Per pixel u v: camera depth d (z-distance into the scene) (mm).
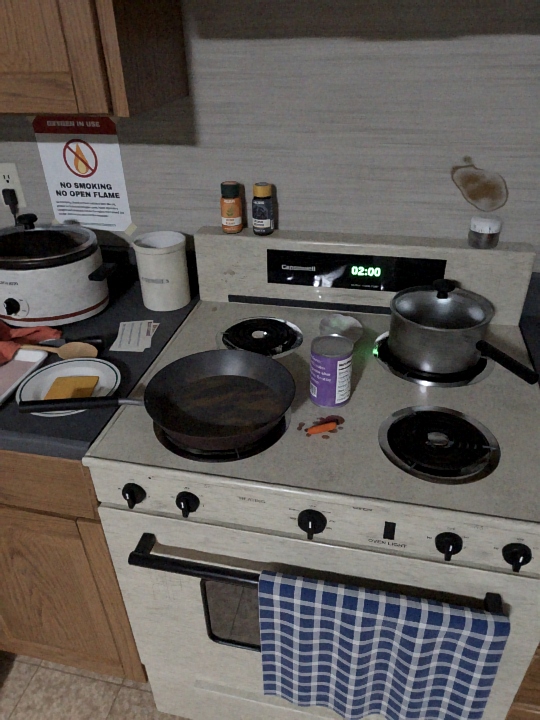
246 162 1213
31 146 1305
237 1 1050
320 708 1139
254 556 907
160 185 1287
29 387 1010
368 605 812
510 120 1057
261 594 853
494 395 985
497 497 778
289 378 951
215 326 1229
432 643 825
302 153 1176
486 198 1142
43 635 1324
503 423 917
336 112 1117
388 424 919
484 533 774
